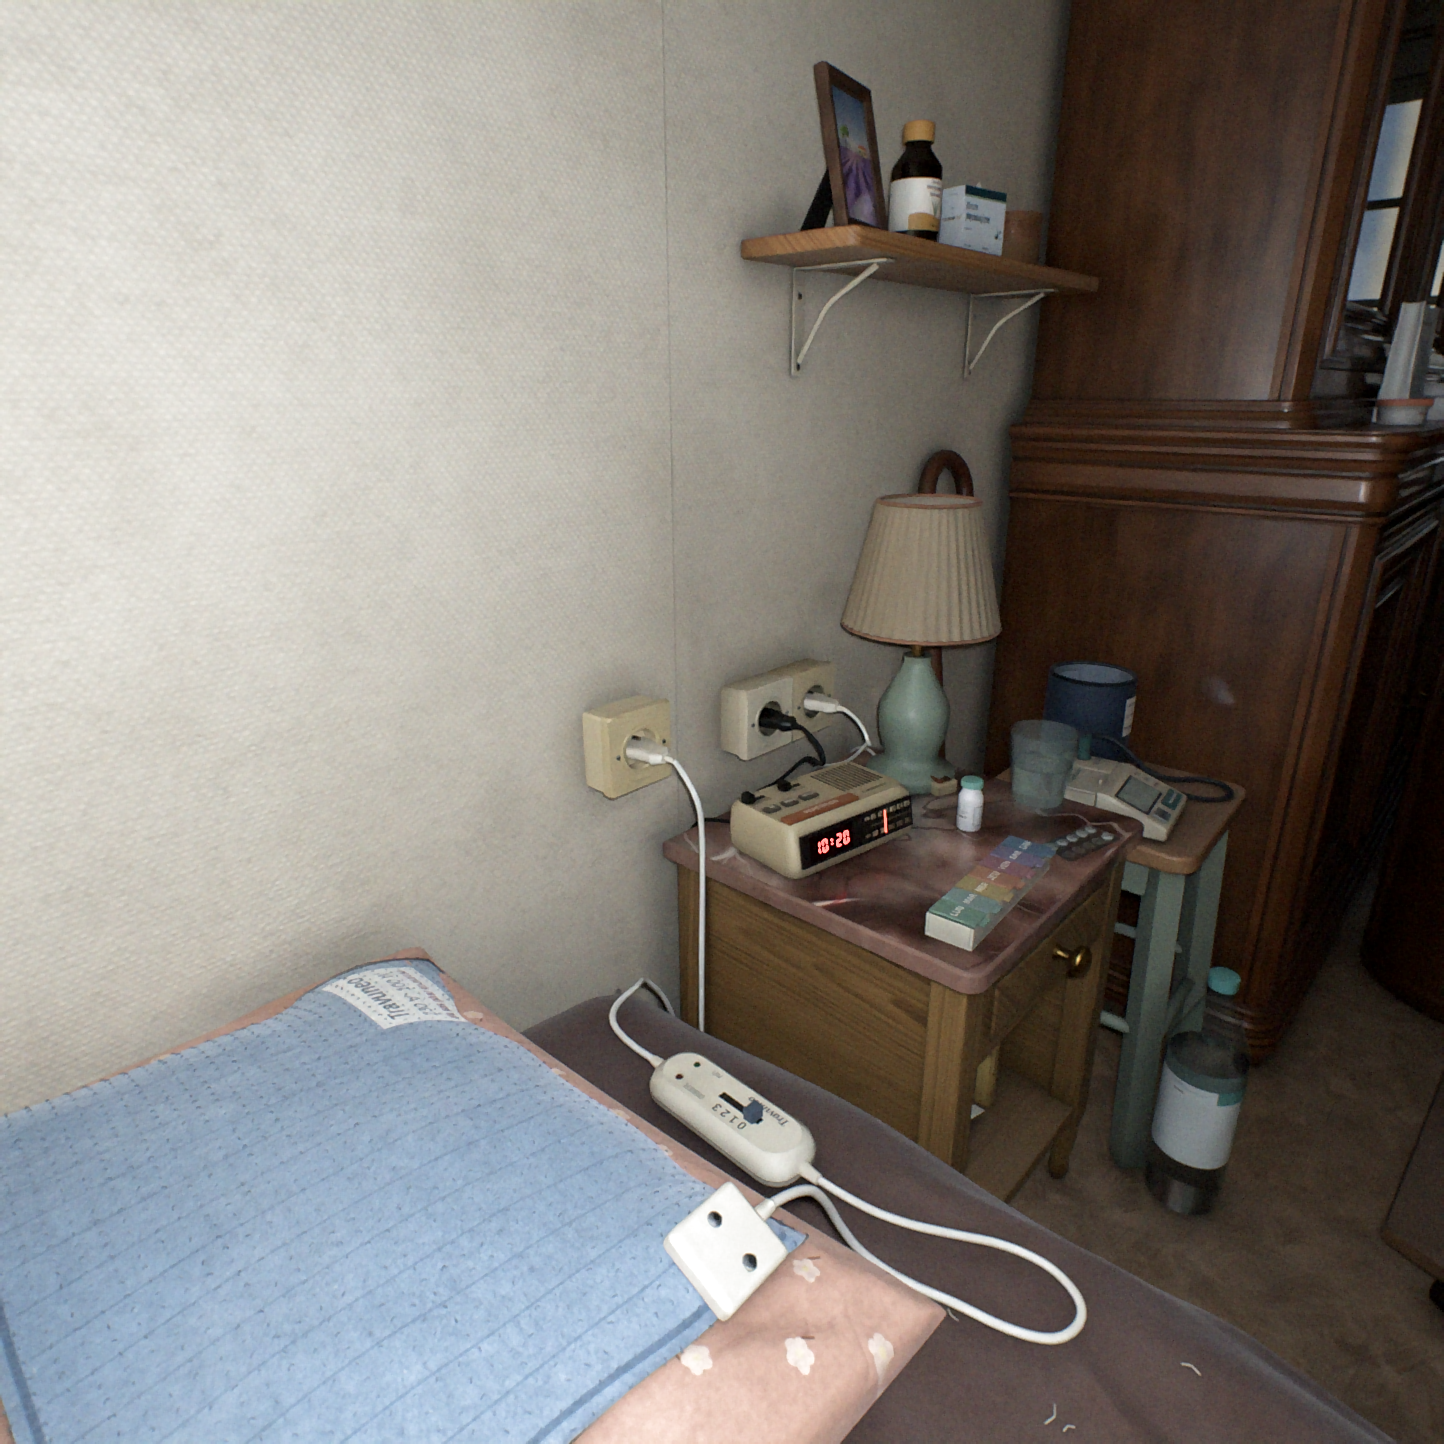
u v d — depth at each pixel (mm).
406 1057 552
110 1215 435
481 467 745
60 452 539
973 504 981
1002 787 1106
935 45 1057
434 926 812
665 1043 755
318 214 613
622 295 811
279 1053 556
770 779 1139
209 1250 418
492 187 699
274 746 671
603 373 814
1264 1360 530
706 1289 413
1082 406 1333
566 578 835
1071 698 1237
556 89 720
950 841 974
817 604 1130
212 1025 683
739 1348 406
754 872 911
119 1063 640
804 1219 587
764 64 873
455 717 780
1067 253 1305
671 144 814
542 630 828
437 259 680
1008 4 1146
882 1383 432
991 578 1022
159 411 571
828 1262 458
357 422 663
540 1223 439
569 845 911
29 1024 593
